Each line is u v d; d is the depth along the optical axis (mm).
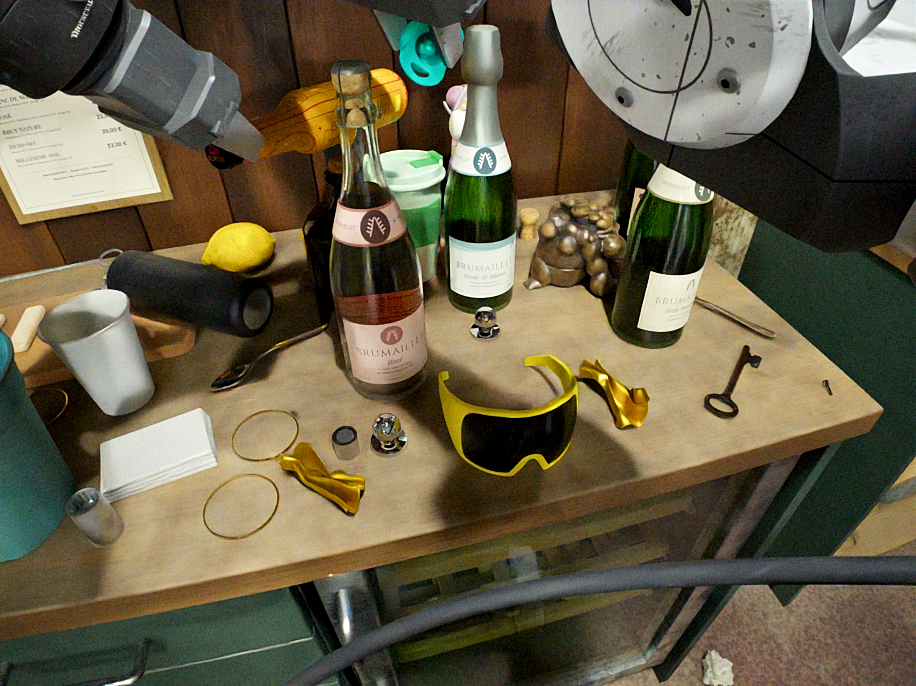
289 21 688
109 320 548
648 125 148
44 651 449
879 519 1296
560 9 143
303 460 490
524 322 662
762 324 653
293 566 423
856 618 1212
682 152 153
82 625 406
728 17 105
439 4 330
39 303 684
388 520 449
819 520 1100
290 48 707
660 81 133
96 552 422
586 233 663
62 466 451
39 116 661
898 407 880
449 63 406
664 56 126
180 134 298
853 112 104
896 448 894
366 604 566
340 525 445
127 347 513
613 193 962
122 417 543
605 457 498
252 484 478
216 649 517
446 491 471
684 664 1158
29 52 227
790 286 1087
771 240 1116
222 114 303
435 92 796
